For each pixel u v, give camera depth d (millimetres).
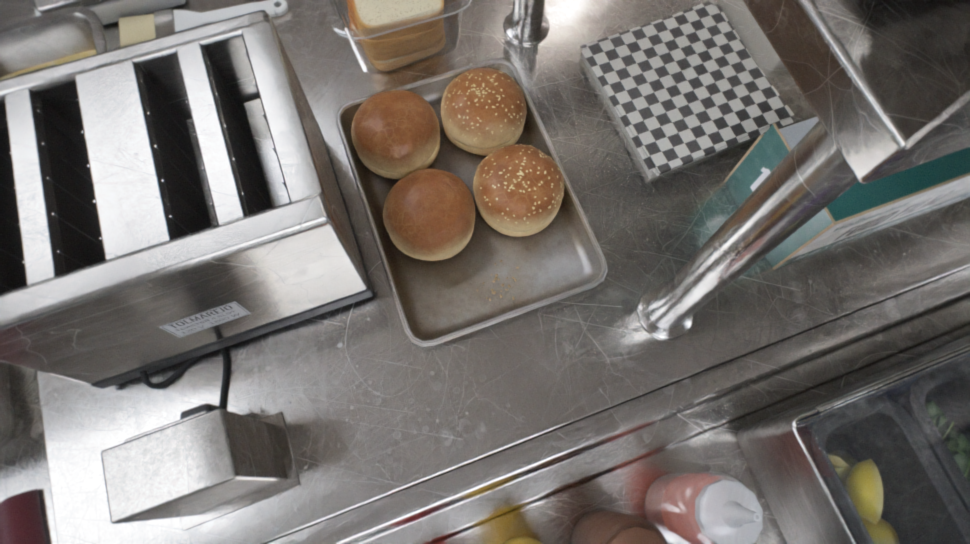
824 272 688
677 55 766
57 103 527
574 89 766
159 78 543
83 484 598
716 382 644
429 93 751
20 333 454
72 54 707
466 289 672
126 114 499
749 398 670
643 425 630
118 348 541
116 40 778
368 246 689
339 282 587
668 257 691
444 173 659
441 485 604
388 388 635
